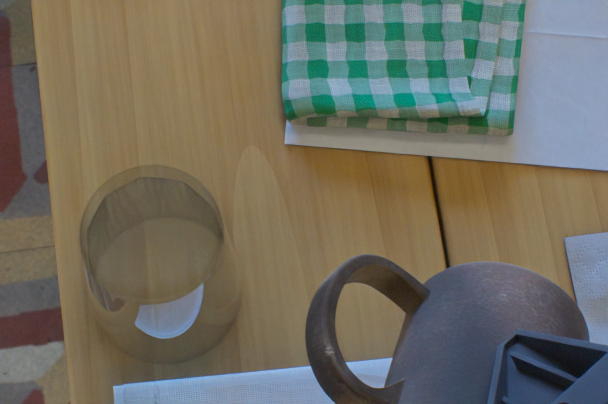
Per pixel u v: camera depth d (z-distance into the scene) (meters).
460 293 0.615
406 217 0.787
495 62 0.807
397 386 0.585
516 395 0.555
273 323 0.769
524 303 0.609
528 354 0.571
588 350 0.528
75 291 0.771
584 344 0.532
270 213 0.785
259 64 0.808
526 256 0.784
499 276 0.620
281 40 0.813
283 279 0.776
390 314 0.772
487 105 0.797
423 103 0.786
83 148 0.792
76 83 0.802
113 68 0.805
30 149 1.577
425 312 0.619
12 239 1.550
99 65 0.805
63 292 0.771
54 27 0.811
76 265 0.774
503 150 0.798
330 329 0.582
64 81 0.802
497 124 0.792
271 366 0.763
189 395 0.736
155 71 0.805
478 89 0.800
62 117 0.796
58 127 0.795
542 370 0.552
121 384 0.758
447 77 0.801
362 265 0.615
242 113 0.800
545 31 0.818
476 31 0.810
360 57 0.801
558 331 0.608
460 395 0.566
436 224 0.787
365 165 0.794
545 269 0.782
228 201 0.787
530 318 0.604
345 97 0.790
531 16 0.820
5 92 1.593
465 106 0.785
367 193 0.790
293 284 0.775
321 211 0.787
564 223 0.789
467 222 0.788
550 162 0.797
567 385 0.543
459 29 0.809
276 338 0.767
